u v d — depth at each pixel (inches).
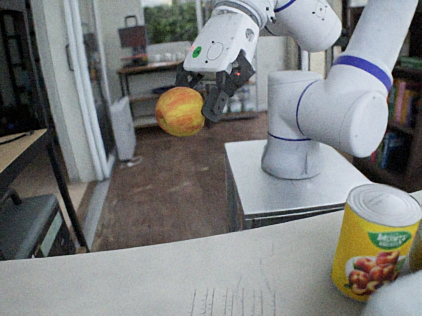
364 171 80.83
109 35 123.40
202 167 92.34
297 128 28.27
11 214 23.68
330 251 13.05
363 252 9.27
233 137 115.94
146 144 116.71
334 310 9.98
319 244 13.61
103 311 10.82
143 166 96.73
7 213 23.88
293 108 27.38
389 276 9.27
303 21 18.04
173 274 12.70
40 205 24.96
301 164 31.04
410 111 56.61
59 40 70.14
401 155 68.84
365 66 22.22
